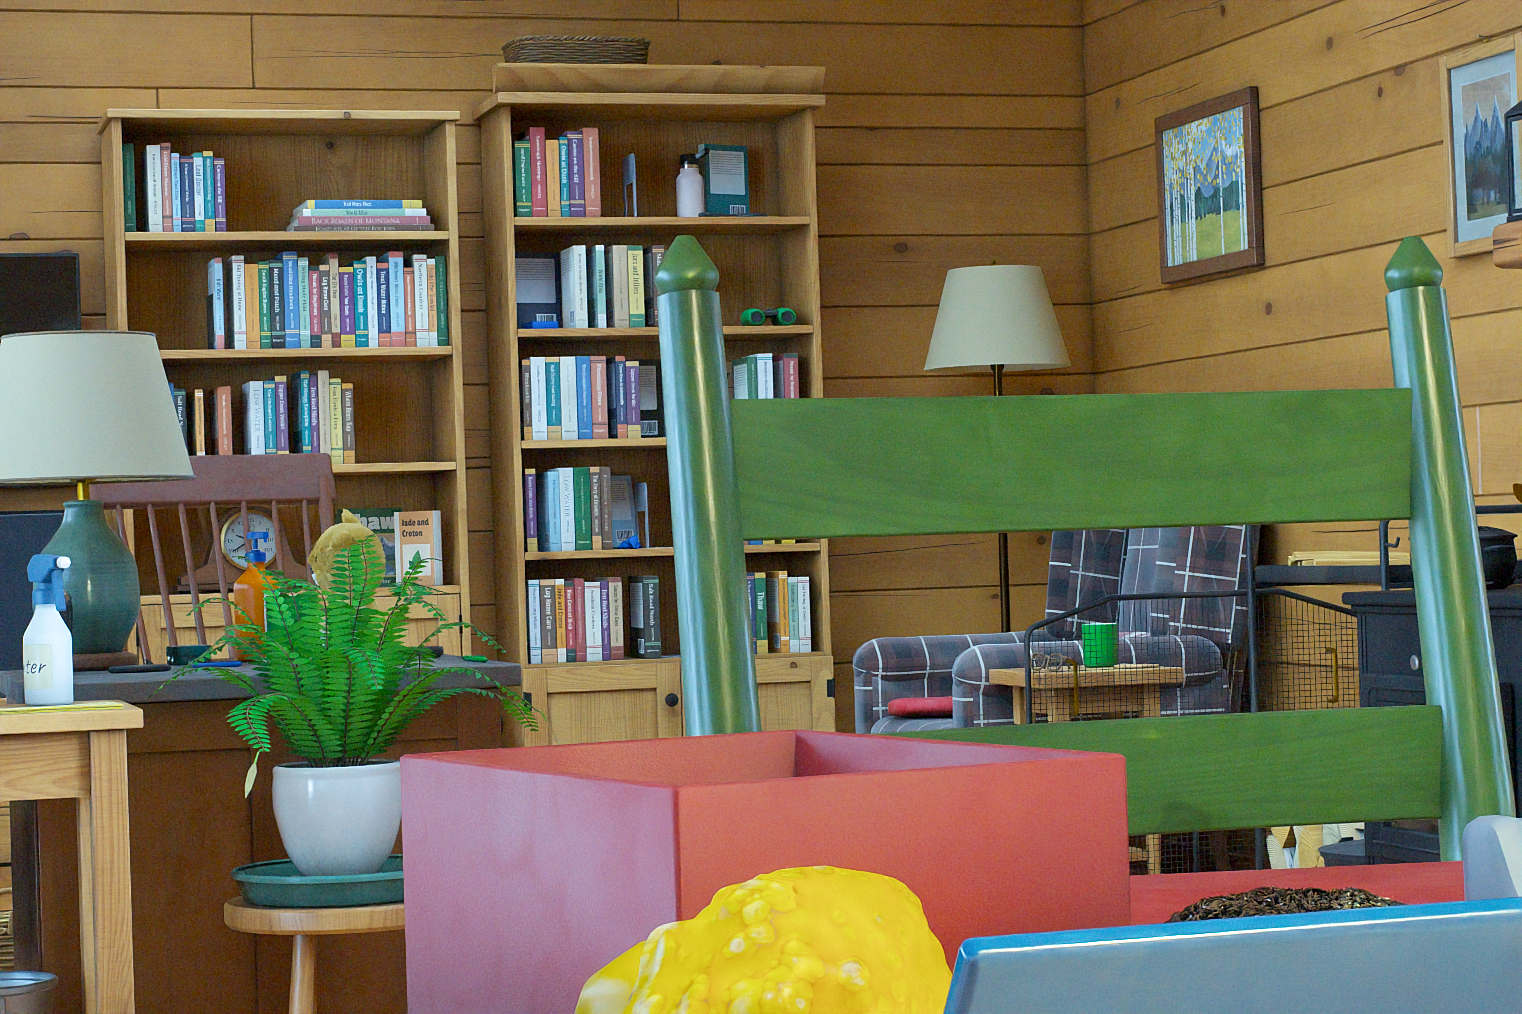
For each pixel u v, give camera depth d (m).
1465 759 1.550
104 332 4.880
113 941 4.057
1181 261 8.026
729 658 1.435
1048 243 8.617
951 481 1.517
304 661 4.202
